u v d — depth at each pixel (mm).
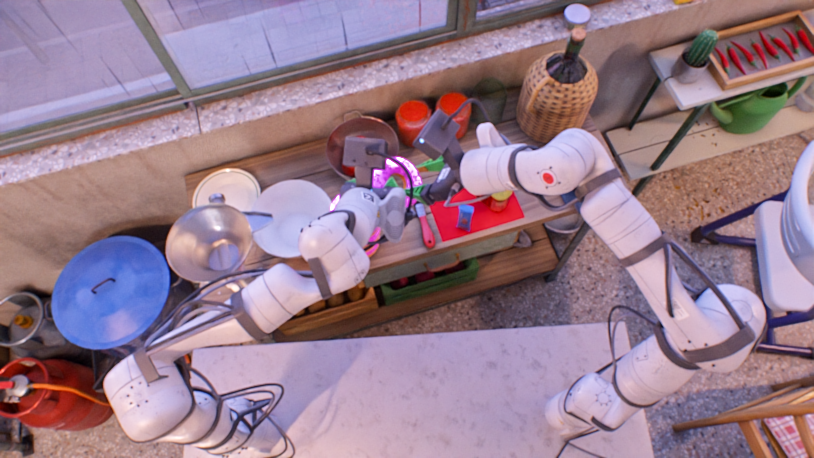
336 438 1373
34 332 1787
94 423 1990
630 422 1366
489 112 1625
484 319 2193
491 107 1632
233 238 1231
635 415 1372
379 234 1384
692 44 1564
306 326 1995
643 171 2029
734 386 2062
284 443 1372
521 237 2111
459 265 2054
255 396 1419
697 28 1682
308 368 1443
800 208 1510
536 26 1491
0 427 2084
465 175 867
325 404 1406
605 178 742
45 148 1384
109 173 1483
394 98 1555
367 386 1420
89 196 1548
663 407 2041
